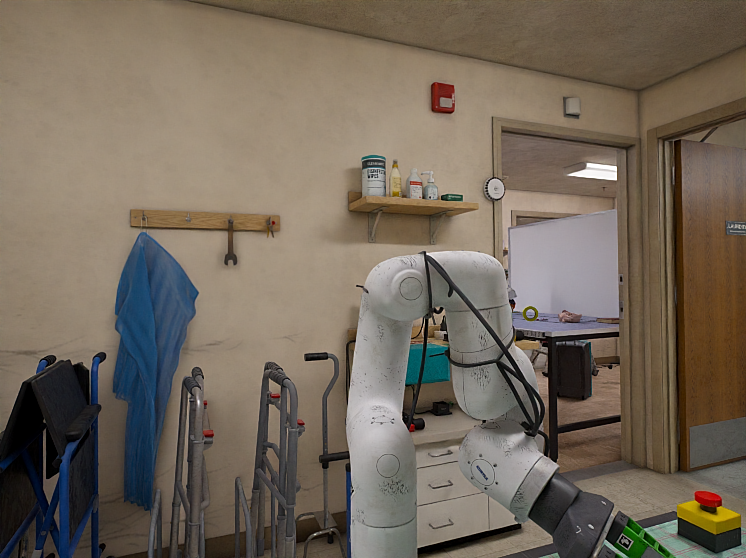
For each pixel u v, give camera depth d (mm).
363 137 2258
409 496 531
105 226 1844
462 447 573
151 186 1908
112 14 1864
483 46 2375
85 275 1816
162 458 1908
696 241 2876
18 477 1350
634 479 2743
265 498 2059
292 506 1453
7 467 1269
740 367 3017
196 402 1371
